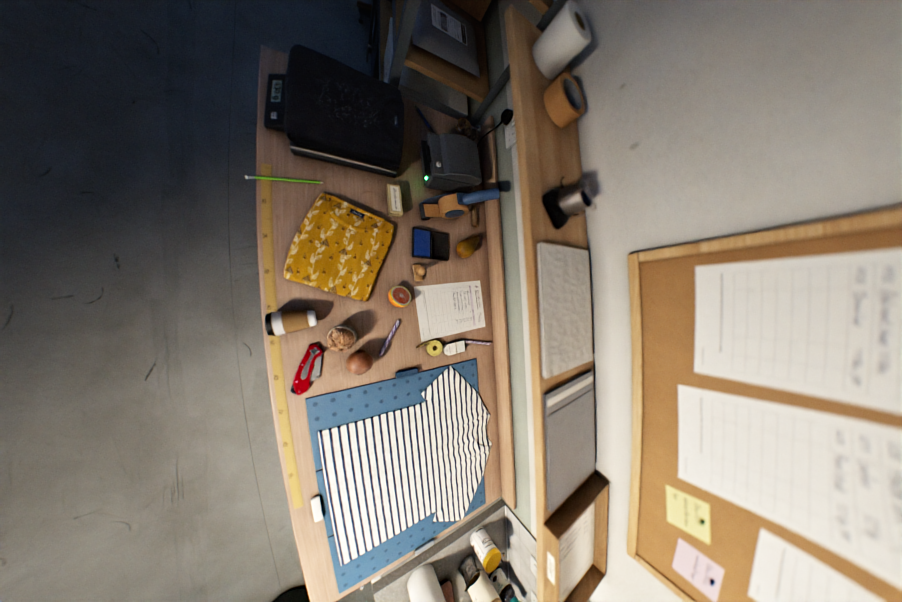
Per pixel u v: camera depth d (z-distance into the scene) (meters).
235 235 1.077
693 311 0.372
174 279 0.942
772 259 0.282
